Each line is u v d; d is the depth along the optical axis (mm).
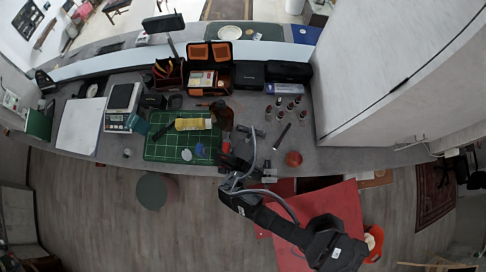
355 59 414
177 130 726
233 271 1334
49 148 643
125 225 1395
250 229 1485
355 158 718
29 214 936
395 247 1367
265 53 776
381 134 518
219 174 681
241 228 1485
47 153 1518
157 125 728
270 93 777
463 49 100
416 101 270
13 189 716
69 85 790
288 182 1626
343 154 723
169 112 750
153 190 1246
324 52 614
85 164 1555
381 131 485
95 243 1253
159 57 771
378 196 1594
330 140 613
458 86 175
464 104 224
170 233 1424
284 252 593
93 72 799
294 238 315
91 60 686
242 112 765
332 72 562
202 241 1423
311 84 774
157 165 677
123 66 797
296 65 729
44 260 685
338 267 247
